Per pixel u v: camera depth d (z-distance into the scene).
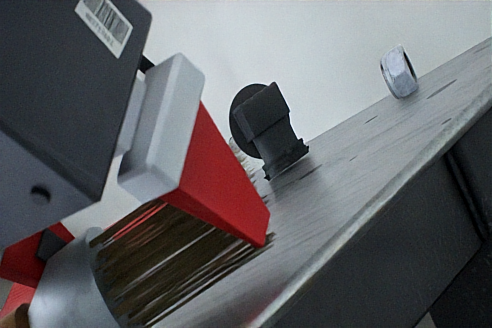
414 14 0.737
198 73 0.412
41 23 0.390
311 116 0.792
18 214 0.407
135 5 0.414
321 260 0.426
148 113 0.406
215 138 0.421
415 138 0.520
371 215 0.450
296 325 0.497
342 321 0.516
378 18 0.749
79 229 0.921
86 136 0.392
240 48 0.805
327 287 0.515
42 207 0.400
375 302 0.533
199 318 0.448
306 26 0.776
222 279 0.493
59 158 0.384
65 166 0.385
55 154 0.383
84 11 0.400
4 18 0.382
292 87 0.794
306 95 0.790
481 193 0.597
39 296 0.462
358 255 0.534
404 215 0.563
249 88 0.697
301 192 0.579
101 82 0.399
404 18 0.741
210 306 0.456
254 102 0.683
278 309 0.405
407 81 0.660
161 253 0.456
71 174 0.386
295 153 0.683
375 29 0.752
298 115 0.797
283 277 0.423
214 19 0.809
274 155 0.682
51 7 0.393
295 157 0.683
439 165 0.591
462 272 0.611
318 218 0.487
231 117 0.691
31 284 0.483
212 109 0.830
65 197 0.393
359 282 0.530
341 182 0.533
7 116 0.376
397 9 0.741
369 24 0.753
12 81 0.379
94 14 0.403
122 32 0.408
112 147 0.397
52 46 0.391
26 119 0.380
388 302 0.539
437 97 0.591
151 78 0.414
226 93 0.821
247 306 0.415
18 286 0.844
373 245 0.543
